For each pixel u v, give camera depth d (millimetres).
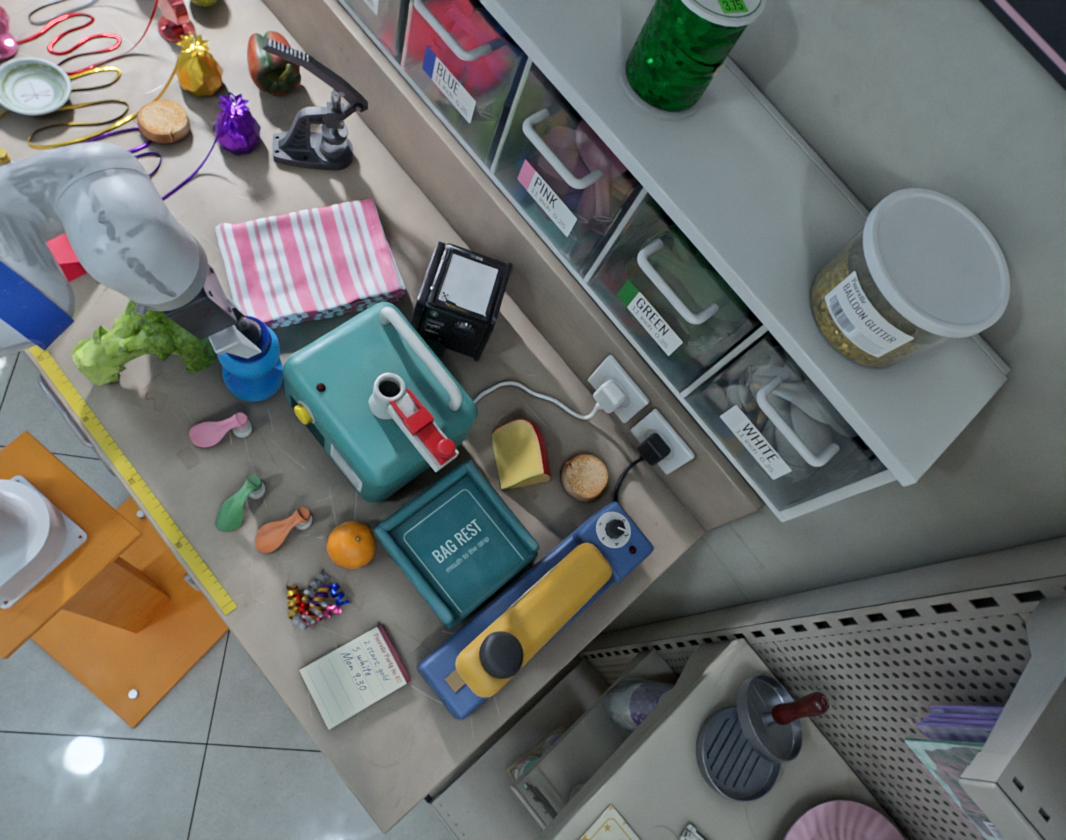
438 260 1009
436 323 1013
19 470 1024
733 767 1024
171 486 939
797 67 615
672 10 534
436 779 908
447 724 932
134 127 1078
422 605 971
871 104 586
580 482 1060
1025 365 612
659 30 553
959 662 772
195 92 1109
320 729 894
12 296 544
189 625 1692
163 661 1656
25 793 1527
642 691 1227
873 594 854
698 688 1054
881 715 939
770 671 1090
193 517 934
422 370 937
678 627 1330
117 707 1606
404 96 1052
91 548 1015
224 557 928
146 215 571
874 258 504
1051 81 489
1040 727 517
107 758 1582
